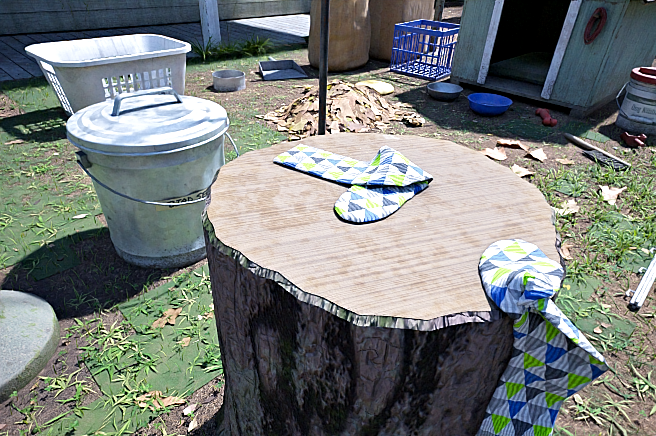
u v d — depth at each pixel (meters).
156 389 0.764
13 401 0.741
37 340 0.795
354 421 0.365
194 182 0.961
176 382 0.777
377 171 0.463
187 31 3.652
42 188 1.336
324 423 0.388
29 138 1.648
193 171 0.945
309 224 0.400
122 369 0.795
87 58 1.930
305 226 0.397
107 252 1.088
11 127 1.714
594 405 0.777
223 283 0.388
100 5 3.445
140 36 2.069
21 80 2.224
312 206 0.428
